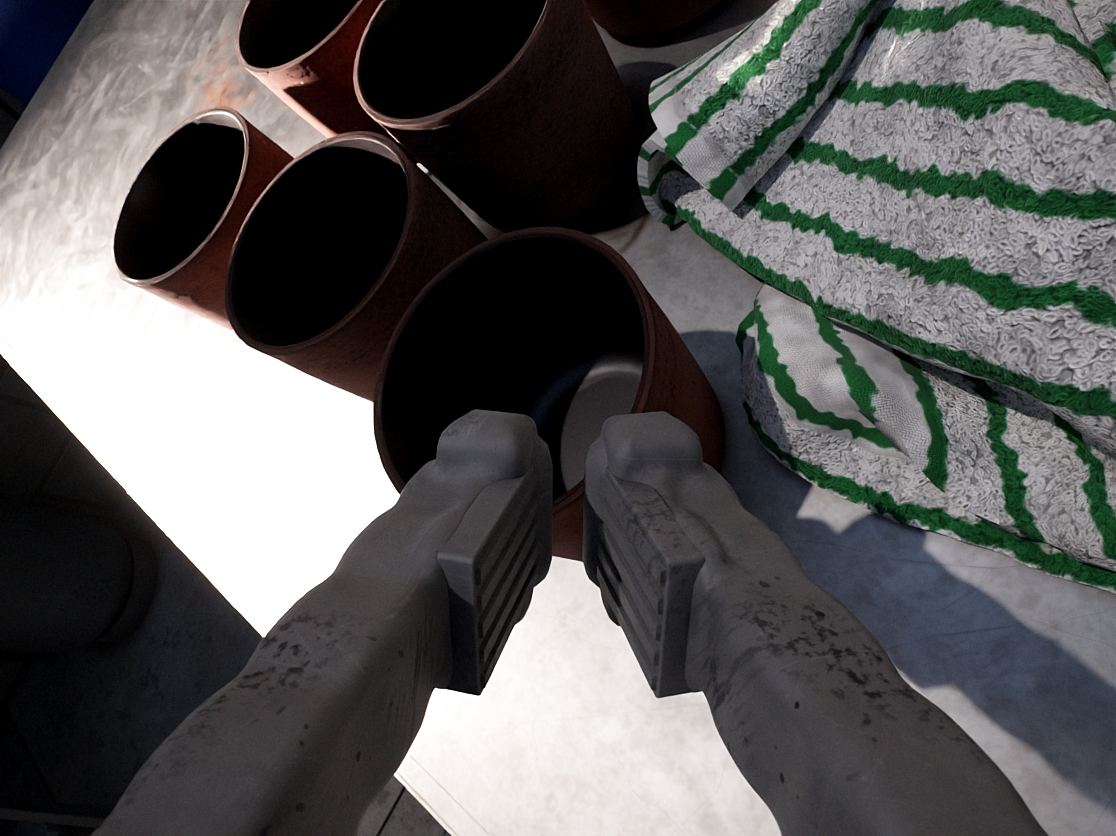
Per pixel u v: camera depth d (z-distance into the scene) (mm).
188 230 329
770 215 215
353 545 104
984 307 152
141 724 1568
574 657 231
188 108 475
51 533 1493
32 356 468
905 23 182
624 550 114
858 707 76
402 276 216
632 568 111
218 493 337
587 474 128
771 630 87
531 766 226
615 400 240
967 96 156
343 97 291
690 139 209
